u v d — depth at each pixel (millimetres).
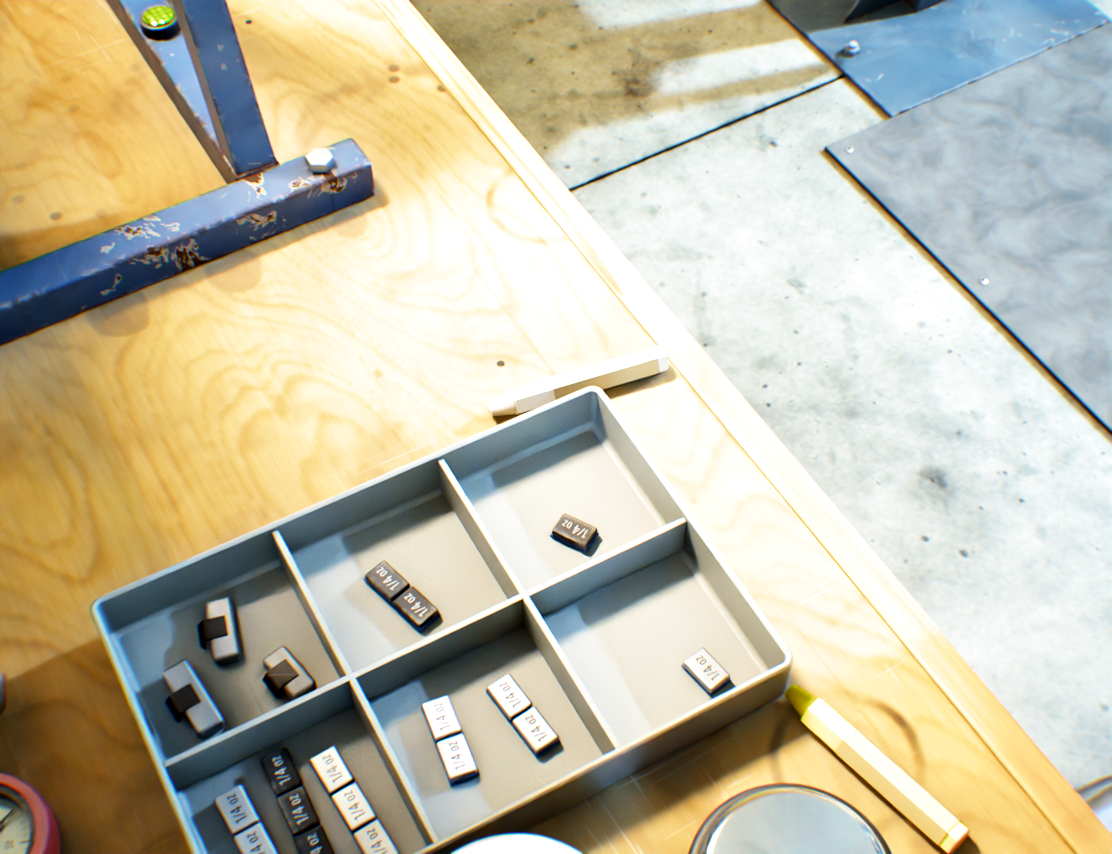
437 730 642
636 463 716
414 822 624
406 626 678
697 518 718
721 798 635
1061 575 1729
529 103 2194
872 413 1865
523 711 649
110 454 736
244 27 929
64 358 772
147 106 885
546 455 736
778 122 2177
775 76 2236
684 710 656
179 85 859
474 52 2260
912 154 2129
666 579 695
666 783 639
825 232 2047
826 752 648
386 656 669
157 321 787
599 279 809
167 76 866
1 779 606
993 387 1891
